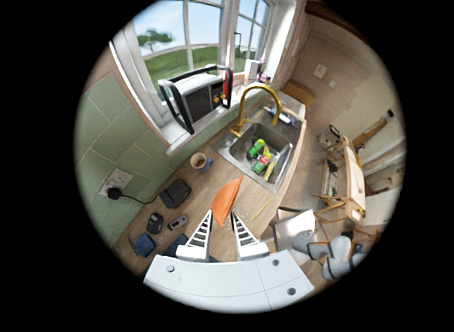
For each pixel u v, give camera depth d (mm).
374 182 1133
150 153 254
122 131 130
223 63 465
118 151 133
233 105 537
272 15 288
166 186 386
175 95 204
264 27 393
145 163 248
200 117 381
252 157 740
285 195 1259
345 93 1043
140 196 260
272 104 922
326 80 1197
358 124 1127
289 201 1207
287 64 939
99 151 73
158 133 260
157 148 276
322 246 206
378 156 849
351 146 1025
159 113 350
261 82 731
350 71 680
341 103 1243
